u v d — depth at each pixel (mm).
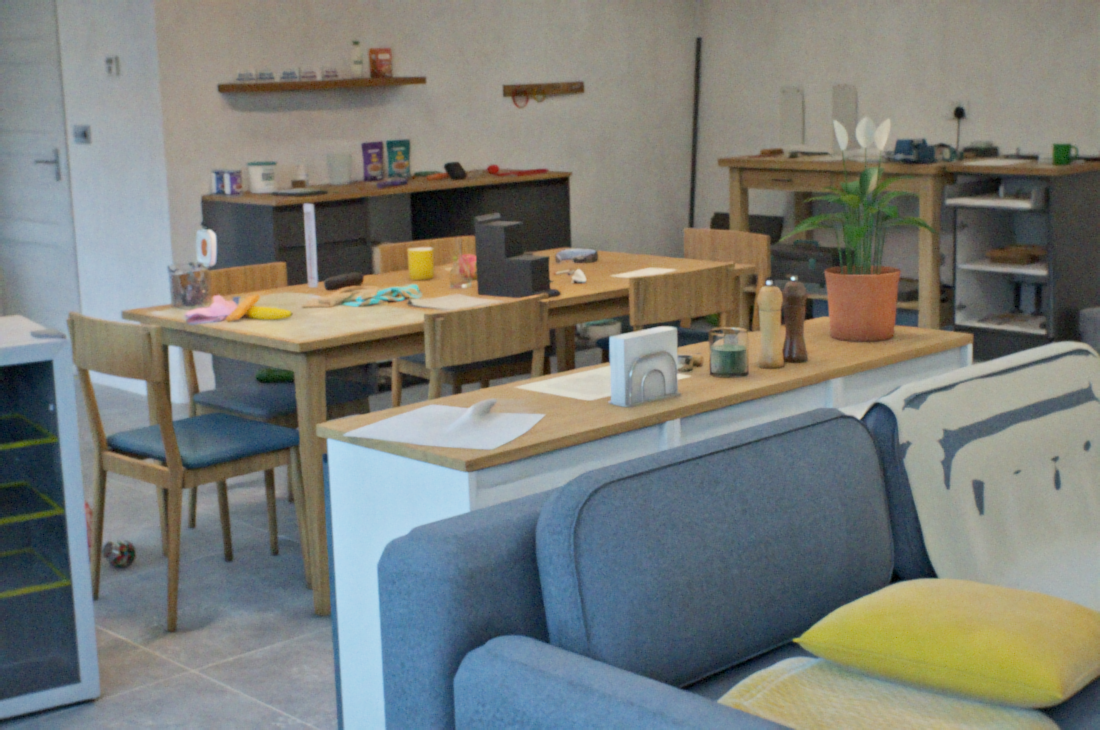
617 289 4945
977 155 7895
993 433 3175
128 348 4204
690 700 2195
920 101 8231
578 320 4914
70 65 7449
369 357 4384
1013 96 7854
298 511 4548
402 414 3052
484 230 4841
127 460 4410
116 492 5699
